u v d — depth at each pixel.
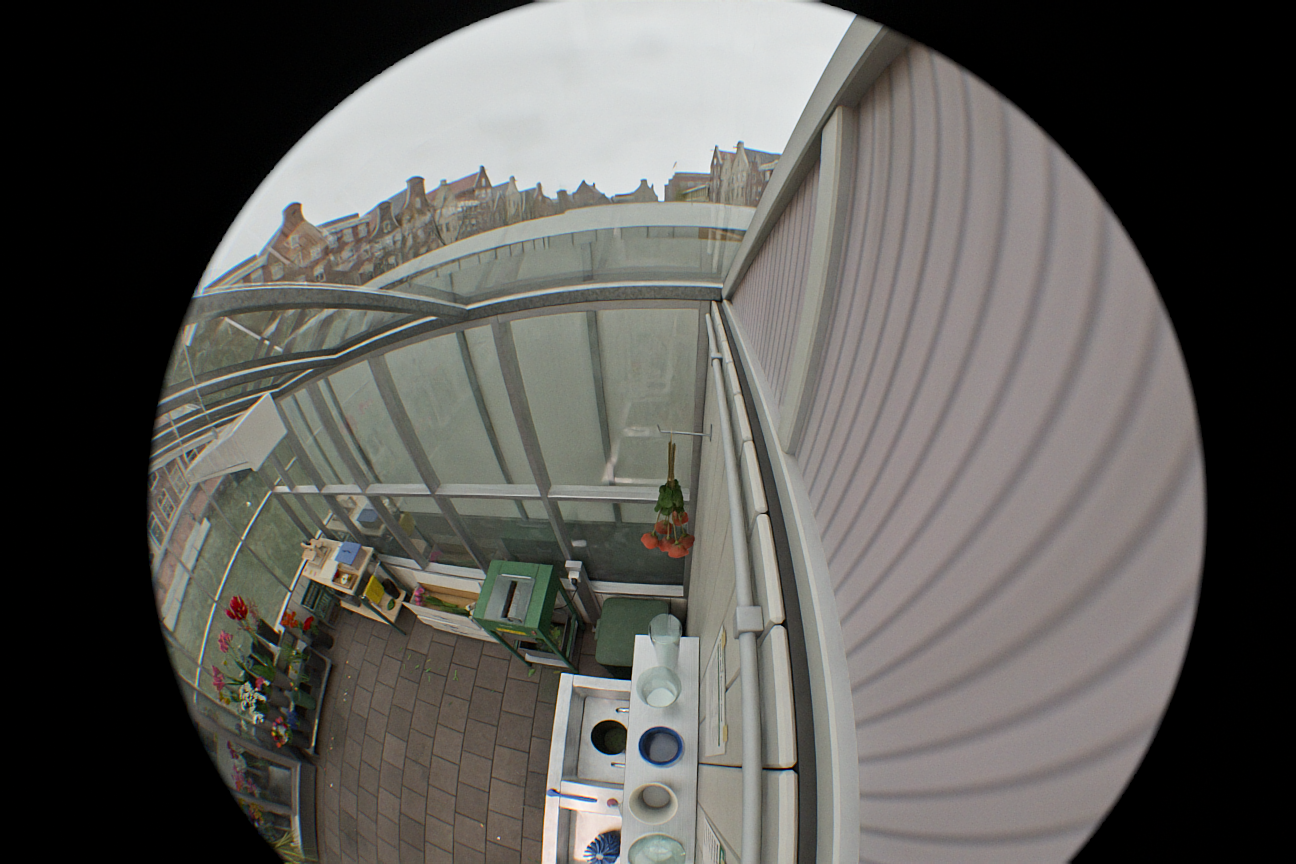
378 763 1.490
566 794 1.164
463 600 2.460
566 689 1.553
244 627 0.985
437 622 2.321
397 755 1.618
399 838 1.035
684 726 0.835
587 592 2.185
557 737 1.370
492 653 2.452
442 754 1.759
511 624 1.692
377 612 2.073
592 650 2.557
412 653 2.318
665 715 0.857
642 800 0.669
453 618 2.195
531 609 1.762
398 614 2.557
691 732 0.823
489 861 1.188
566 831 1.116
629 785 0.707
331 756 1.297
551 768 1.251
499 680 2.300
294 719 1.112
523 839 1.408
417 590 2.330
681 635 2.674
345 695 1.819
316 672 1.749
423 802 1.396
